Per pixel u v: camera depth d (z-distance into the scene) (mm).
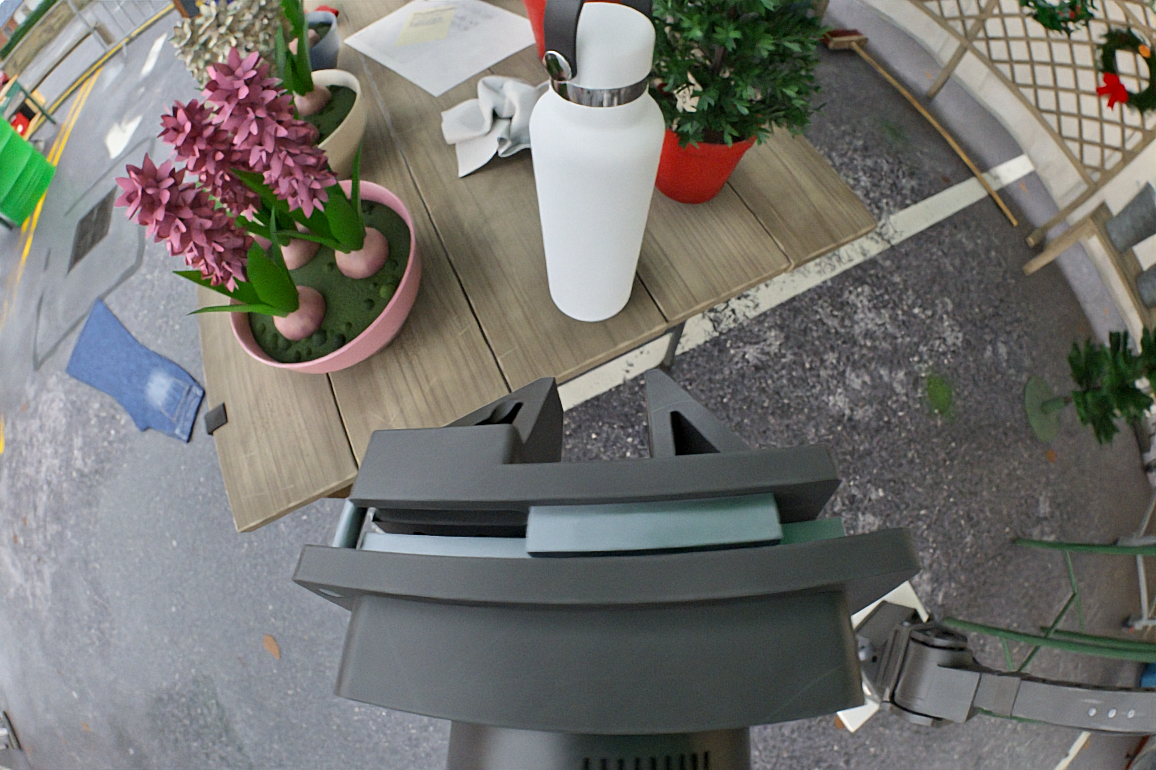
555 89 178
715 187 390
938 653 267
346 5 592
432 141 453
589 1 370
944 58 1357
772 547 57
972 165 1351
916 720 248
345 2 597
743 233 405
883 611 413
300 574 65
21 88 1452
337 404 369
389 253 327
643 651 54
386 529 85
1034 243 1231
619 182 212
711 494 66
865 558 52
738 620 54
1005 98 1184
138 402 1148
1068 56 738
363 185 334
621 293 346
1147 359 572
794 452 67
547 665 54
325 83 408
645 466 70
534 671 54
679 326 902
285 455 353
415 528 83
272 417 363
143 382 1169
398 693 53
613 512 68
